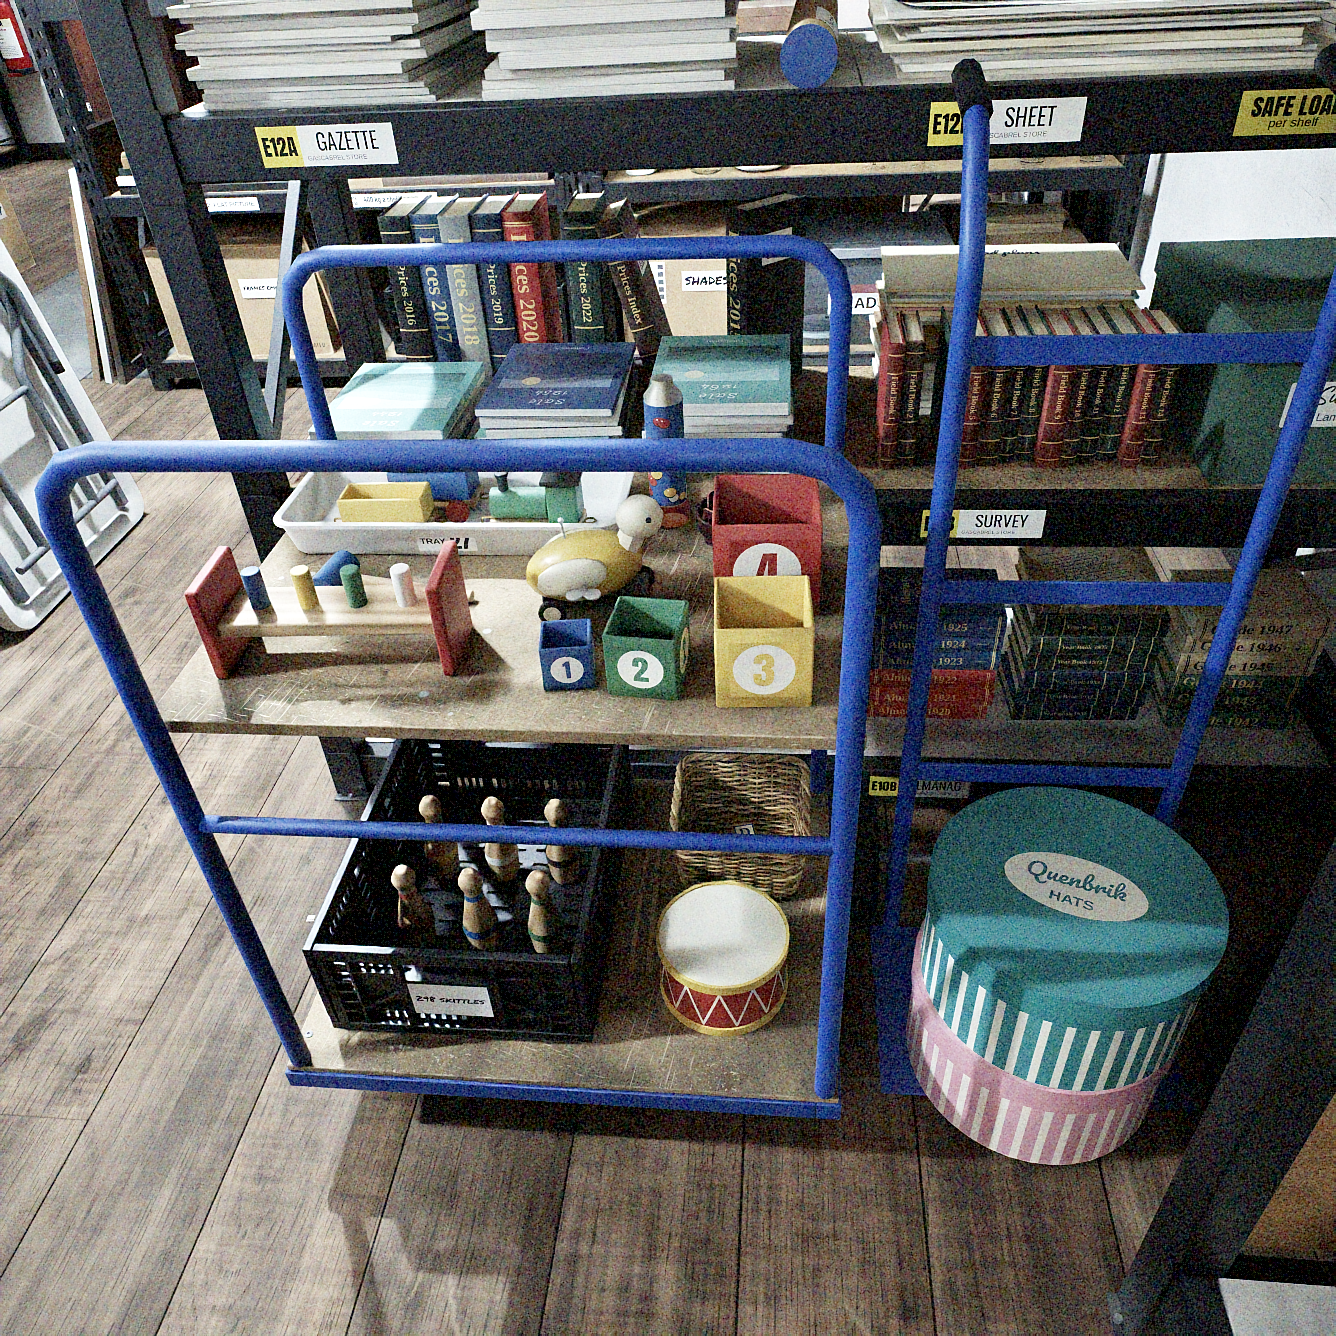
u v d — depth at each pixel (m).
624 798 1.595
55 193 6.098
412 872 1.386
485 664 1.071
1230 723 1.844
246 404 1.500
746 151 1.242
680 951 1.332
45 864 1.870
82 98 5.228
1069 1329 1.209
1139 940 1.205
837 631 1.086
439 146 1.270
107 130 3.338
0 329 2.482
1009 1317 1.222
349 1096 1.485
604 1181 1.372
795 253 1.180
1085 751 1.825
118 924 1.754
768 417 1.527
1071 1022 1.165
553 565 1.077
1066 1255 1.273
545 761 1.636
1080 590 1.238
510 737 0.994
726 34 1.213
